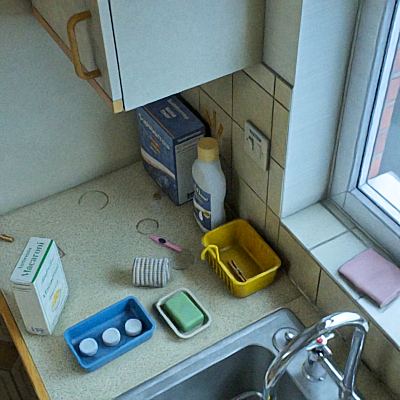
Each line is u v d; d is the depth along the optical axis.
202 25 1.152
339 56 1.233
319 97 1.277
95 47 1.121
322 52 1.201
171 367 1.379
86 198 1.747
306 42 1.163
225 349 1.408
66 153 1.698
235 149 1.535
